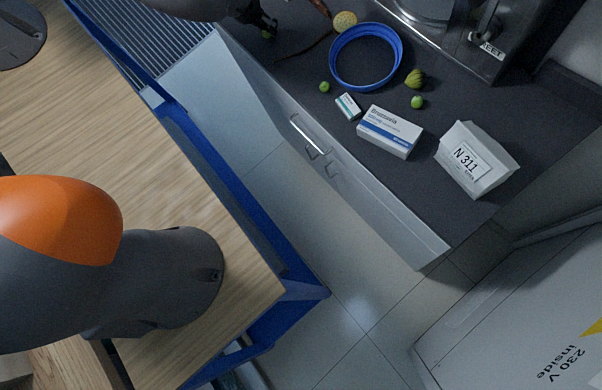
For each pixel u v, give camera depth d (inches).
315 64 37.24
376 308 63.41
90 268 20.91
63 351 34.73
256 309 32.74
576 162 37.00
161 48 88.52
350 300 64.52
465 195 30.80
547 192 44.13
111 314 24.69
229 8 30.30
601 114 30.24
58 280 19.69
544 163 30.53
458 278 62.61
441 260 63.86
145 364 33.16
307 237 69.19
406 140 31.40
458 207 30.61
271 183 73.85
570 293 27.72
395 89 34.81
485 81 32.92
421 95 34.15
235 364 46.86
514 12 26.15
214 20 28.75
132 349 33.75
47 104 43.52
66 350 34.70
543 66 30.76
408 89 34.57
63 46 45.58
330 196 70.78
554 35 28.81
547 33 29.10
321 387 61.57
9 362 33.72
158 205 37.57
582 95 30.16
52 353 34.85
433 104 33.68
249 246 34.57
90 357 34.13
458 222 30.26
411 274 64.01
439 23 34.66
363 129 32.43
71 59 44.88
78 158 40.81
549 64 30.39
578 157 36.31
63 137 41.90
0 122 43.68
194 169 38.09
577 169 37.63
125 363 33.51
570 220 42.38
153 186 38.32
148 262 26.97
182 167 38.41
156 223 37.01
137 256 26.84
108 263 22.28
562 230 44.64
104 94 42.77
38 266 19.08
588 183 38.05
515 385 22.32
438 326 53.61
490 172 26.39
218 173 69.99
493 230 63.90
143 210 37.69
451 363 34.61
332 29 38.05
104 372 33.55
